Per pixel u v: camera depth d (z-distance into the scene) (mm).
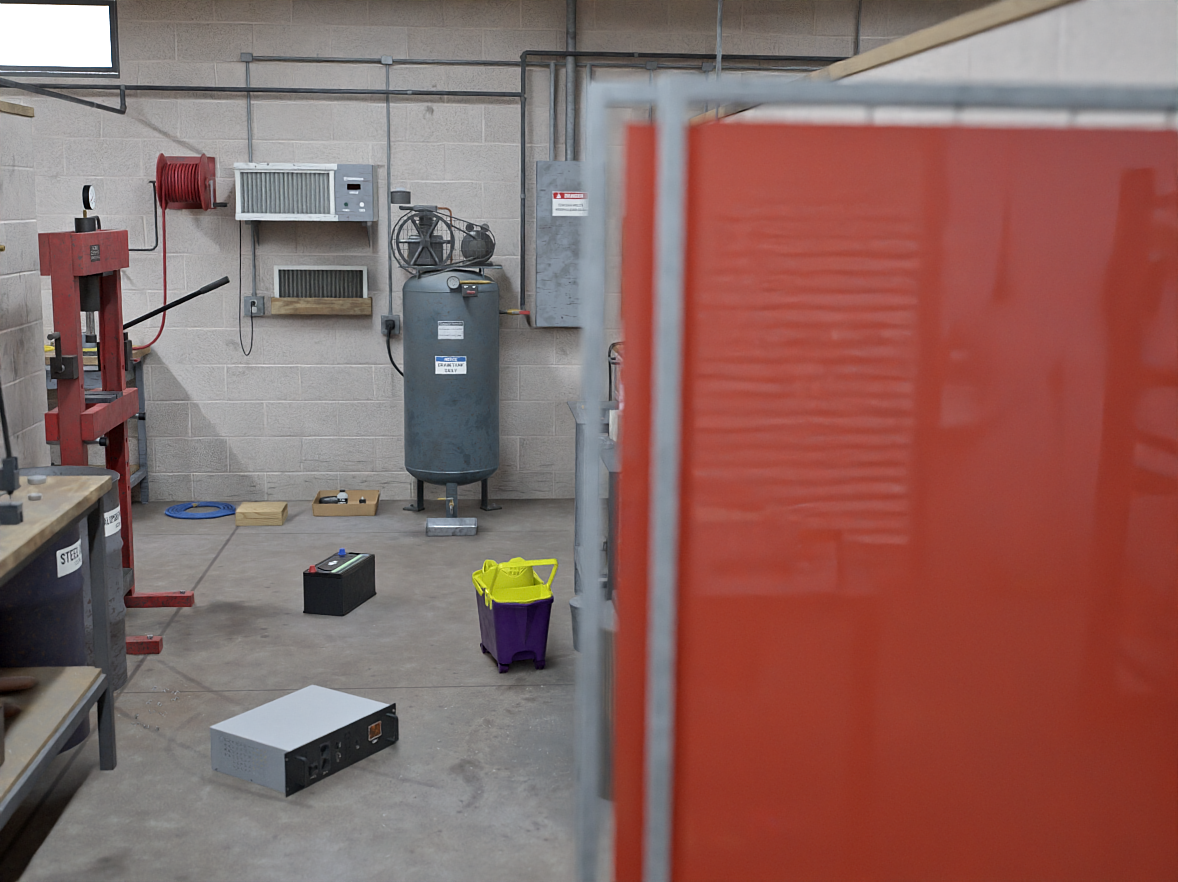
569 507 7670
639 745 1578
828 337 1433
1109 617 1514
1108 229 1439
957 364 1450
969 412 1460
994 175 1419
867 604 1487
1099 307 1453
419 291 7050
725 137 1389
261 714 4174
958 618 1499
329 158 7472
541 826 3743
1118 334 1460
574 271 7564
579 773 1570
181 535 6932
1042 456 1476
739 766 1507
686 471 1527
